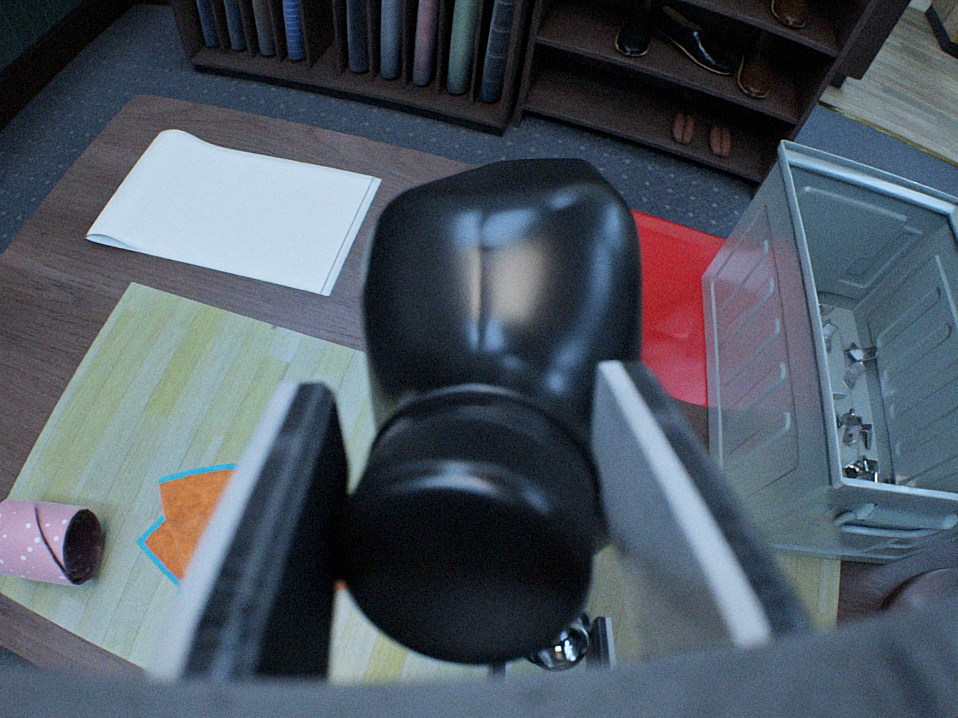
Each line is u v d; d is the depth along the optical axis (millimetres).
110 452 490
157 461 491
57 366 522
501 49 1702
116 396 514
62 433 491
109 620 425
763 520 424
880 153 2199
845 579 502
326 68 1926
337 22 1734
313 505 75
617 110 1926
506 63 1657
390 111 1955
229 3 1748
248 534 61
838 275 596
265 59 1931
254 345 553
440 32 1680
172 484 467
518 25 1537
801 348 410
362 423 529
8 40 1683
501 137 1942
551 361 107
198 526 448
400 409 97
